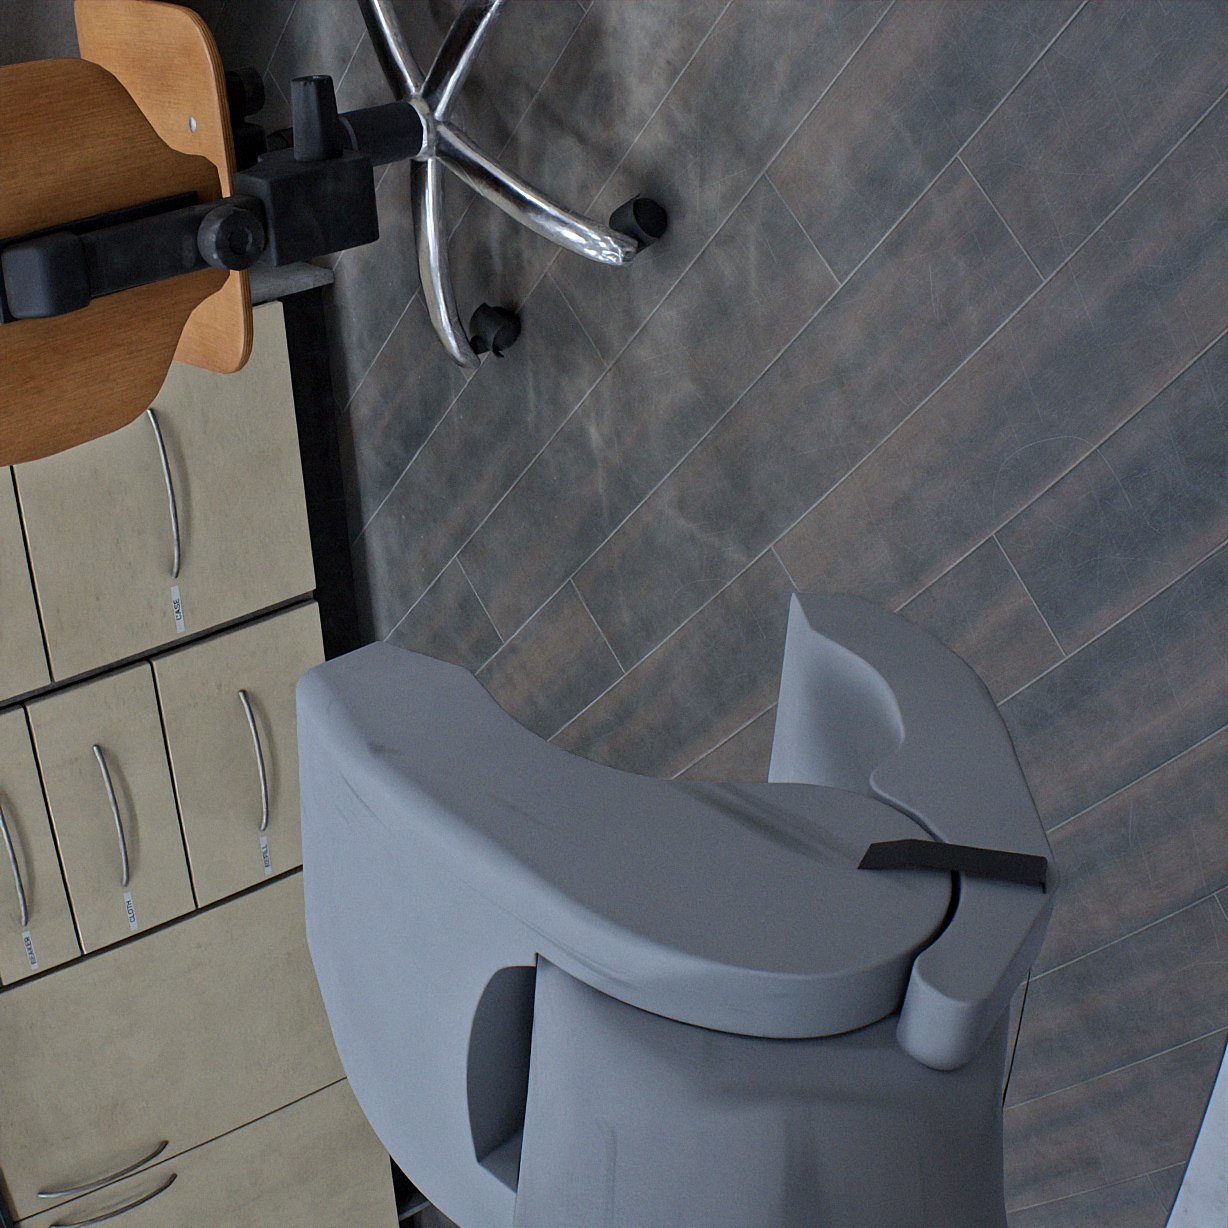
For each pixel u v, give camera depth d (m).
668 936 0.189
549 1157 0.184
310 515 2.643
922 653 0.254
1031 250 1.458
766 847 0.205
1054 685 1.539
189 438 2.425
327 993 0.272
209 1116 2.696
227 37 2.632
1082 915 1.551
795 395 1.776
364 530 2.646
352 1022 0.256
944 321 1.571
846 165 1.633
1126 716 1.464
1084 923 1.549
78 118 1.529
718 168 1.793
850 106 1.609
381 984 0.240
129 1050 2.572
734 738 1.993
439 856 0.216
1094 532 1.462
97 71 1.542
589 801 0.217
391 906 0.231
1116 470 1.425
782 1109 0.170
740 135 1.752
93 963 2.501
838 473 1.746
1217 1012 1.399
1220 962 1.392
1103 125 1.353
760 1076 0.179
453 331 2.107
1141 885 1.474
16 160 1.492
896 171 1.579
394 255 2.381
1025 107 1.423
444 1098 0.230
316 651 2.625
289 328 2.556
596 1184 0.172
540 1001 0.201
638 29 1.844
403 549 2.558
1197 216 1.288
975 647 1.624
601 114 1.934
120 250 1.516
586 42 1.924
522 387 2.199
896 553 1.697
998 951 0.180
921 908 0.190
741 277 1.805
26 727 2.361
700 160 1.814
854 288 1.665
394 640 2.652
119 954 2.526
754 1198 0.157
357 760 0.236
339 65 2.379
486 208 2.170
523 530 2.276
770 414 1.816
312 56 2.434
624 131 1.908
